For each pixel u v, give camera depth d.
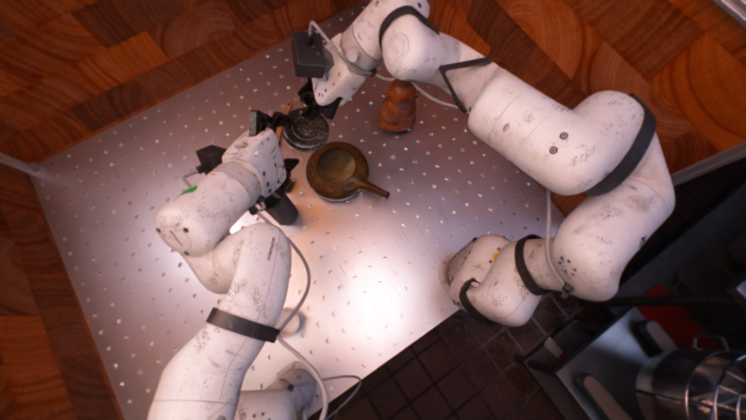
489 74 0.479
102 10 0.819
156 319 0.926
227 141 1.085
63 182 1.040
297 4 1.110
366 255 0.982
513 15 0.786
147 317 0.928
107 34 0.868
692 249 1.696
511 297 0.545
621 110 0.370
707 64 0.523
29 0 0.729
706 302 1.132
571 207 0.972
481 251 0.683
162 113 1.113
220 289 0.448
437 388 1.701
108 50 0.901
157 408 0.329
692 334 1.566
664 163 0.399
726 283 1.620
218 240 0.439
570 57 0.718
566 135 0.360
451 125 1.109
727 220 1.741
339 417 1.660
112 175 1.048
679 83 0.570
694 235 1.717
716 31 0.493
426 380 1.711
